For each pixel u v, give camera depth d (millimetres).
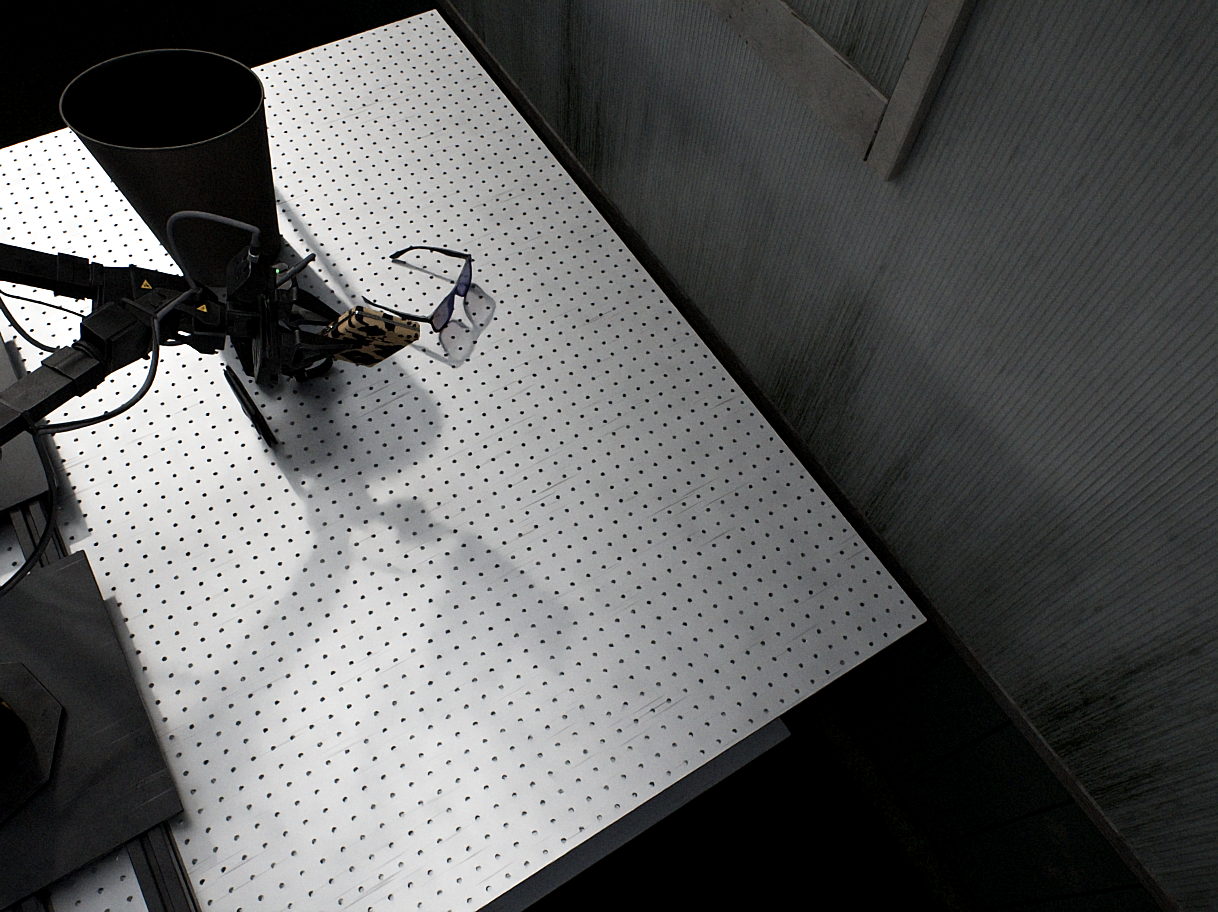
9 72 2902
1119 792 1294
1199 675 1070
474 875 1076
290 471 1320
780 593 1265
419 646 1205
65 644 1137
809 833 1917
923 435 1324
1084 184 919
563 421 1383
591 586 1257
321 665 1186
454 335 1450
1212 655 1041
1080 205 933
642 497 1327
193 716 1148
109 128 1330
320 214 1559
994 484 1237
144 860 1030
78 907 1040
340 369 1409
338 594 1234
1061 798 1436
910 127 1039
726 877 1869
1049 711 1352
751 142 1374
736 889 1859
